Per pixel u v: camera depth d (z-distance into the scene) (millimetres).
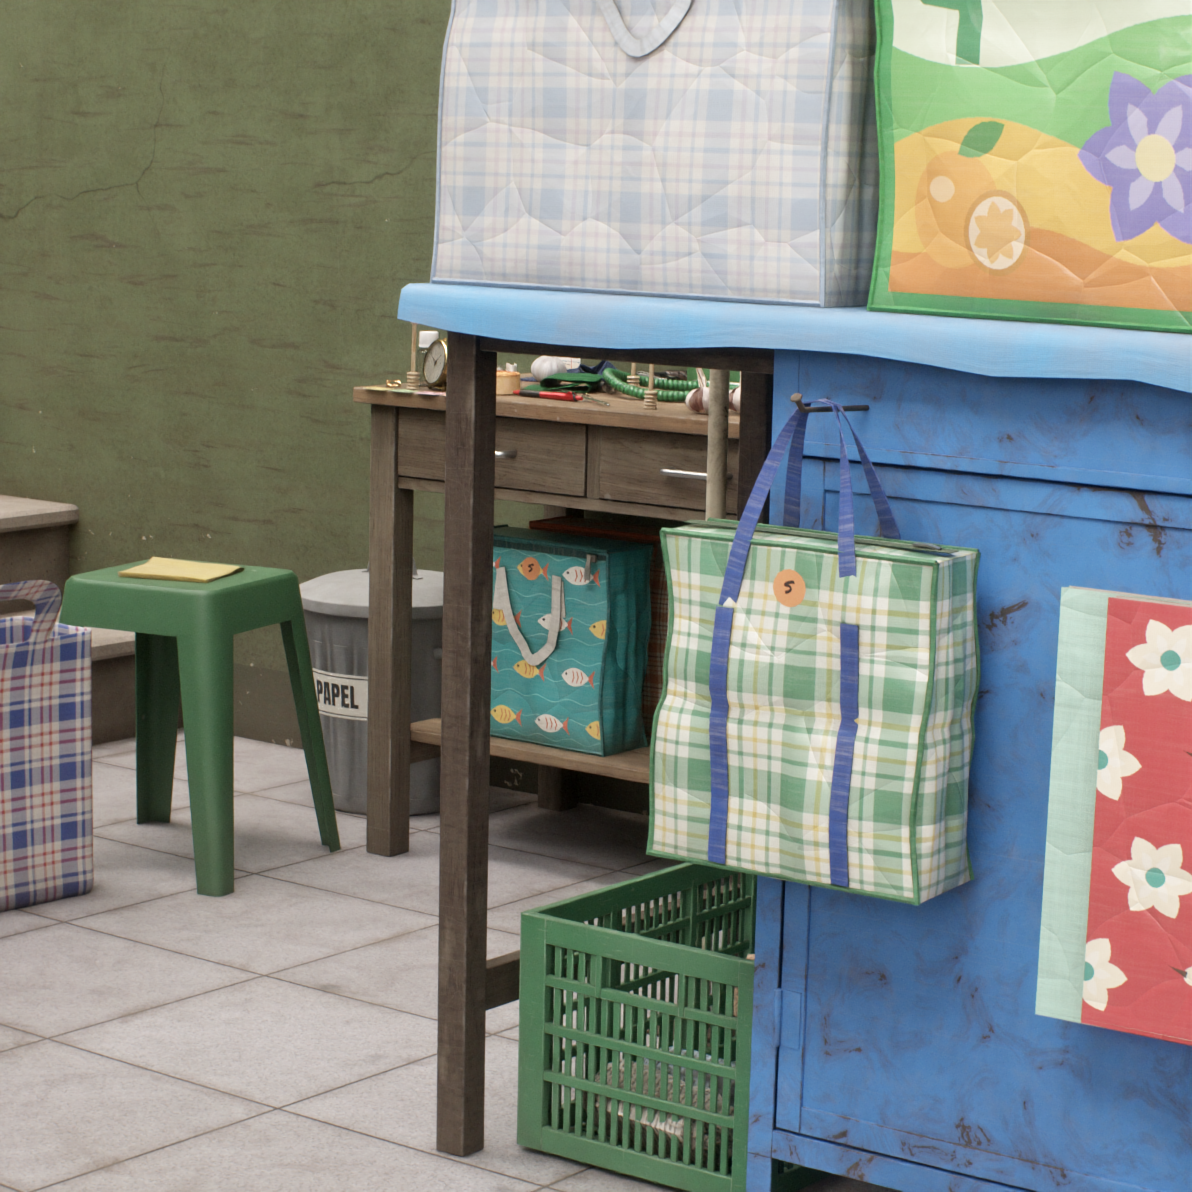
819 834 2795
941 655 2743
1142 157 2652
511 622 4604
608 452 4357
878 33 2823
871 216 2933
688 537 2862
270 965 4066
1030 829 2822
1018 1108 2862
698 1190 3191
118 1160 3263
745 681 2822
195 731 4429
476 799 3262
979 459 2799
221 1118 3420
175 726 4837
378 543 4638
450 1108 3314
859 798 2769
